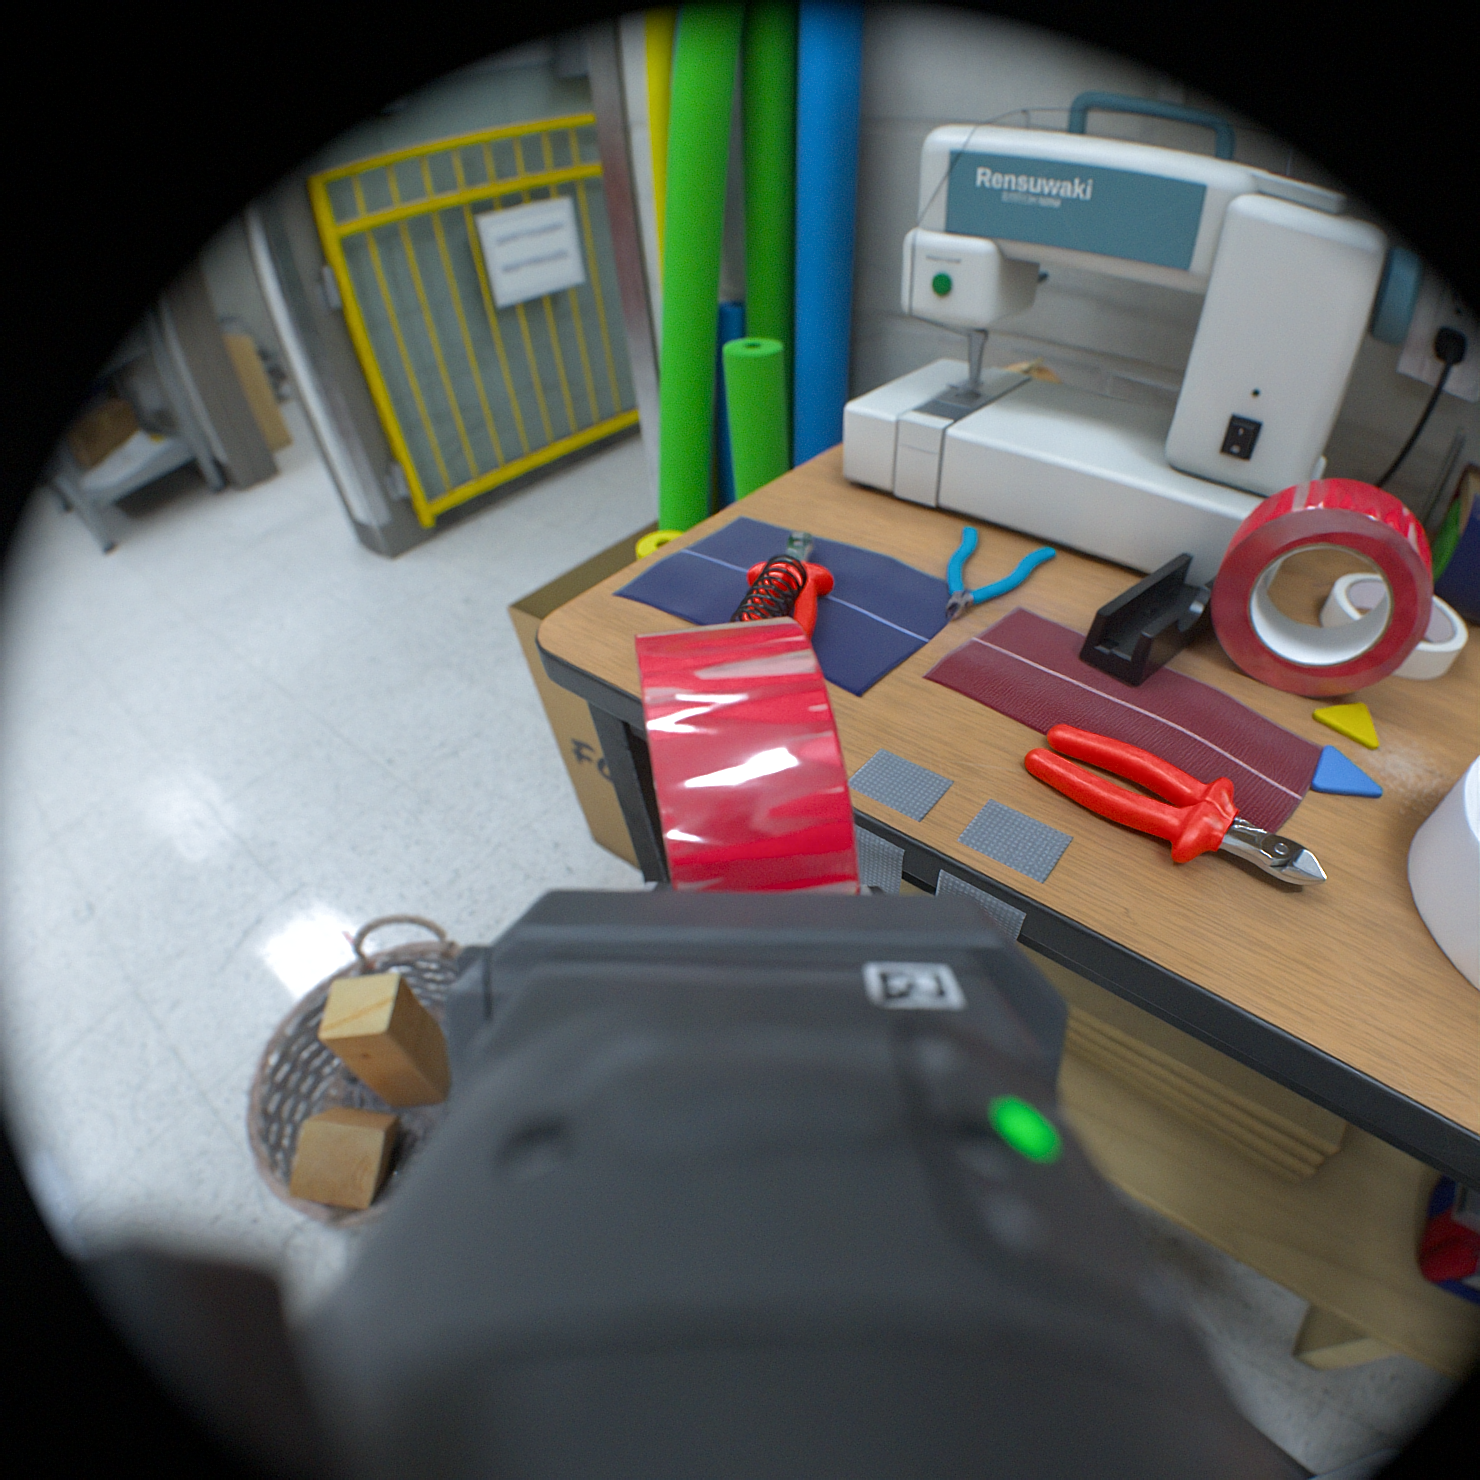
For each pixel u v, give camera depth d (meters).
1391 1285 0.659
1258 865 0.352
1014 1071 0.075
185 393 2.331
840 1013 0.070
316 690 1.685
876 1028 0.069
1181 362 0.666
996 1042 0.102
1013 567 0.552
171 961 1.197
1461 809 0.321
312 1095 0.992
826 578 0.507
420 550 2.111
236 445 2.426
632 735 0.568
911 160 0.677
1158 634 0.430
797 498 0.633
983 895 0.371
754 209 0.730
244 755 1.544
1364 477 0.630
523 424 2.237
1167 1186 0.744
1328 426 0.430
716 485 1.050
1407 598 0.376
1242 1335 0.820
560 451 2.310
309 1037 0.997
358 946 1.020
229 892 1.295
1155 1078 0.783
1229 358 0.431
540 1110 0.059
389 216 1.552
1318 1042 0.302
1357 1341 0.683
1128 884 0.359
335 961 1.197
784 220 0.738
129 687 1.743
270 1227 0.918
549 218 1.879
